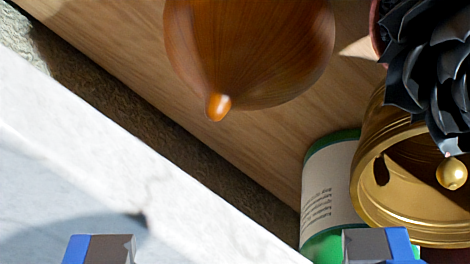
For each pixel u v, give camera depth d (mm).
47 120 270
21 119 263
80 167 272
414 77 295
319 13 363
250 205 504
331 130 470
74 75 443
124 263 210
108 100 453
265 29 353
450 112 300
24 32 429
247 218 323
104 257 213
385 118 362
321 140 469
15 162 267
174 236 291
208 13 355
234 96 360
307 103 457
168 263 299
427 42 290
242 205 499
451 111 301
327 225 430
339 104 456
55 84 279
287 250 332
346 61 434
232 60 356
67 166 269
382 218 395
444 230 402
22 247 299
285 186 507
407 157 418
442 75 286
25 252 301
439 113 295
